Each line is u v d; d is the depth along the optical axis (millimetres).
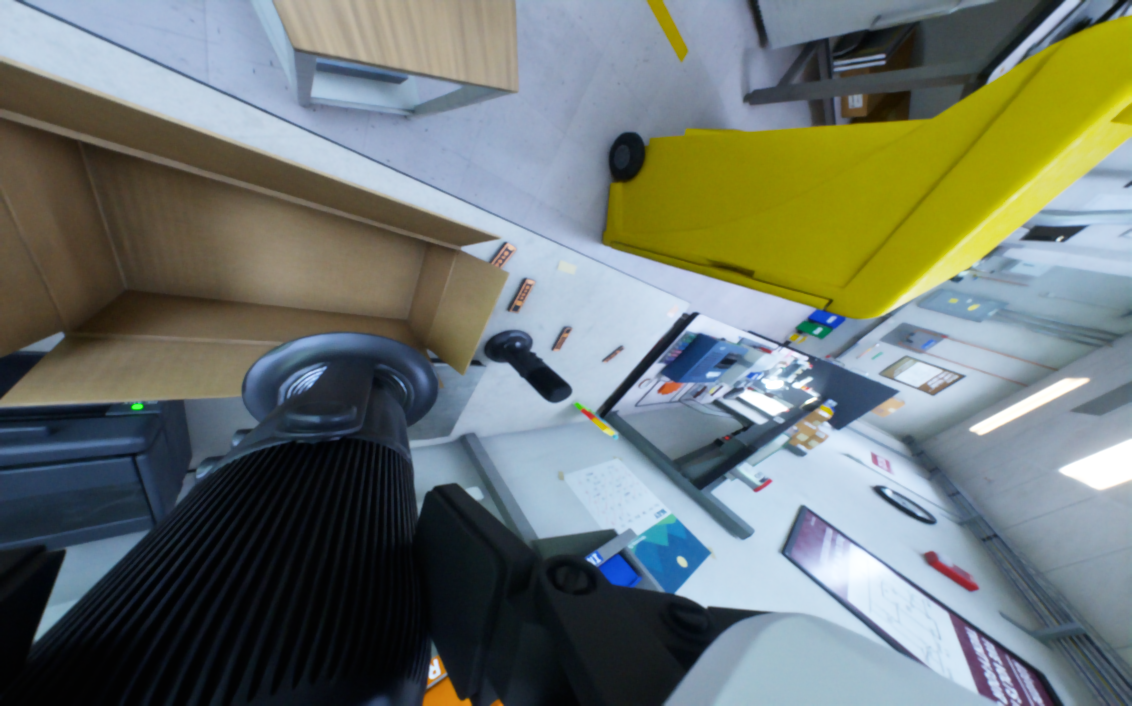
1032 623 1159
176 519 65
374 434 112
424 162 996
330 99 716
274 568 52
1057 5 811
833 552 1087
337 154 319
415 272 446
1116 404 2367
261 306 372
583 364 911
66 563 395
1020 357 3976
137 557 57
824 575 949
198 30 639
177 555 54
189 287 332
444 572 60
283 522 64
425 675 55
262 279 360
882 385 2991
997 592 1282
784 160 852
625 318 843
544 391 532
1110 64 457
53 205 215
